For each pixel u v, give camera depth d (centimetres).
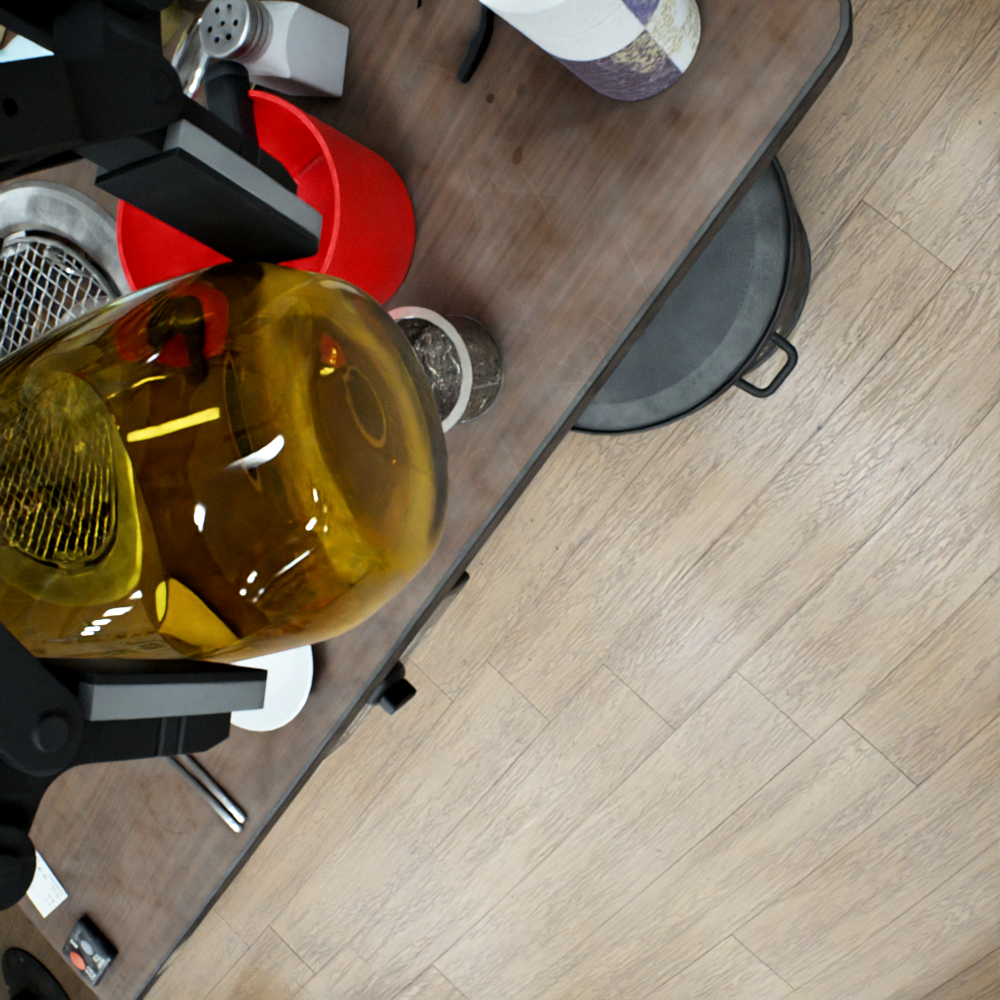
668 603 126.0
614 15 33.8
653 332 74.3
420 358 54.5
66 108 10.2
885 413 108.1
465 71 48.3
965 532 106.5
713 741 127.4
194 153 12.9
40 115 9.9
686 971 137.5
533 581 135.1
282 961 180.9
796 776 122.8
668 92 44.7
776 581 118.5
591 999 147.1
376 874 162.9
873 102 100.7
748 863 128.9
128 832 78.4
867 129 101.8
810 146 105.3
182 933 78.4
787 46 41.6
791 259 69.4
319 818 166.3
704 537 121.6
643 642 129.0
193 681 13.0
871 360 107.5
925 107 98.1
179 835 75.0
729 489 118.6
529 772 142.8
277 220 14.6
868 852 120.2
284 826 171.1
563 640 134.9
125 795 77.3
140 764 75.3
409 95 51.2
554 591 133.8
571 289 49.3
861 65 100.3
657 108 45.2
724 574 121.4
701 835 131.4
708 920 133.8
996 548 105.2
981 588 106.9
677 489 121.8
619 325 48.5
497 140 49.4
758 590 119.8
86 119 11.0
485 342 50.4
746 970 132.6
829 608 116.1
